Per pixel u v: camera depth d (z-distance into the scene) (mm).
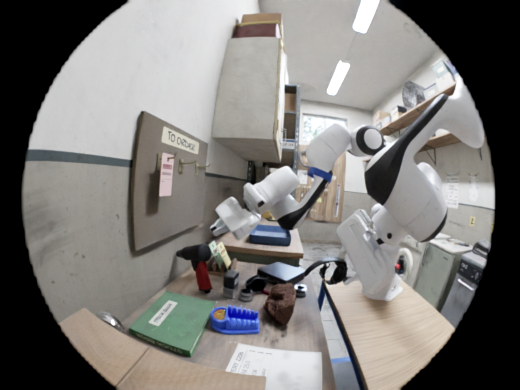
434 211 220
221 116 904
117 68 274
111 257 350
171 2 311
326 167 659
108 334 137
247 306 528
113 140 335
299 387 226
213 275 715
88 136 259
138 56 323
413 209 240
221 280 682
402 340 361
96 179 302
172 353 288
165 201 564
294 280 682
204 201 926
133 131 398
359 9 1134
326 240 4520
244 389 117
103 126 295
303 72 3121
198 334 350
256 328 407
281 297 505
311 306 536
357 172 4343
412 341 332
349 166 4360
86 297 245
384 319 509
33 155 115
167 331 333
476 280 461
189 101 650
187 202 716
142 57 339
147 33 309
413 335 360
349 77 2942
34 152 116
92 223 295
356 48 2019
